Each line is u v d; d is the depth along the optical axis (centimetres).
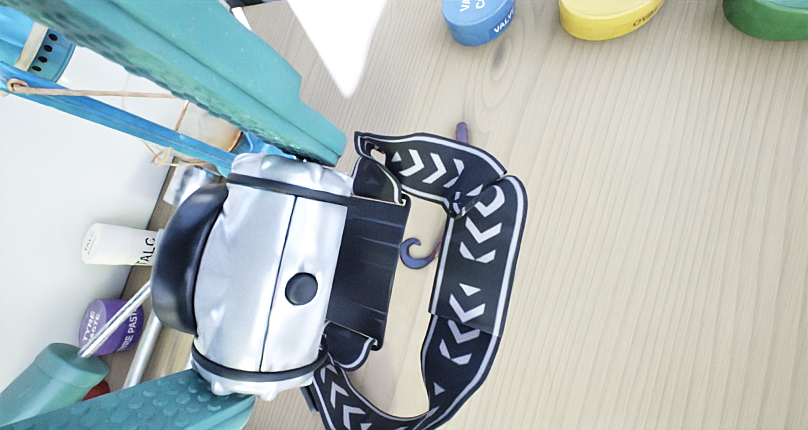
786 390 14.2
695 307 16.2
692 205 17.1
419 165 11.5
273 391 7.7
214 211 7.6
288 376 7.9
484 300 9.8
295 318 7.6
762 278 15.3
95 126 36.7
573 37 22.1
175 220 7.3
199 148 23.1
